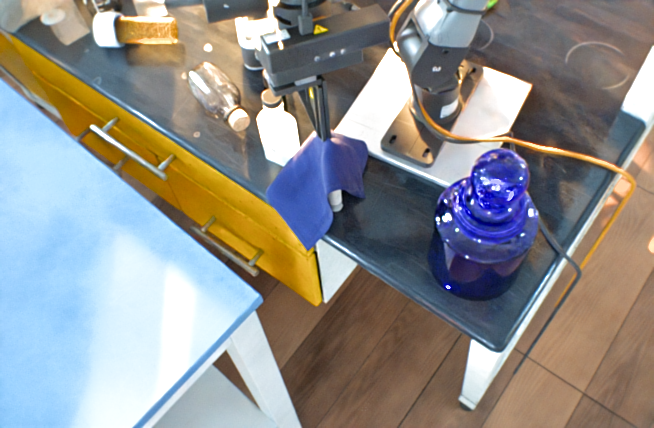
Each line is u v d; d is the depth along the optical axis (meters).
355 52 0.666
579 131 0.856
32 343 0.772
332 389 1.506
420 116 0.807
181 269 0.813
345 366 1.533
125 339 0.769
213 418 1.254
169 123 0.898
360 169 0.755
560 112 0.873
